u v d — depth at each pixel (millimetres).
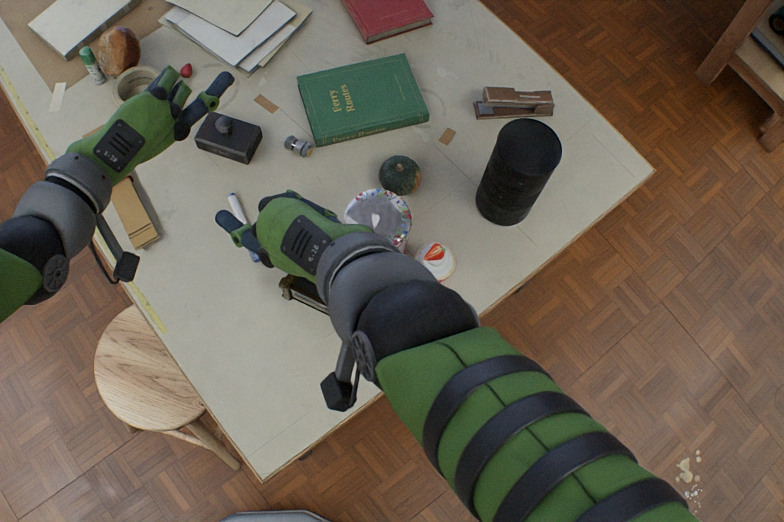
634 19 2287
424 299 397
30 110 1225
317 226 508
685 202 2028
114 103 1230
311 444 1025
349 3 1288
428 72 1263
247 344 1076
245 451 1017
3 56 1273
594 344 1864
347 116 1190
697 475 1732
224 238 1138
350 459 1746
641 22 2284
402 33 1294
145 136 589
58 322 1855
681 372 1838
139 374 1366
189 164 1186
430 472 1737
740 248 1978
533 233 1152
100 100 1232
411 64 1269
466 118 1229
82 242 547
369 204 997
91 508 1677
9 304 480
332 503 1705
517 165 1136
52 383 1793
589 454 277
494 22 1312
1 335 1836
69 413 1765
